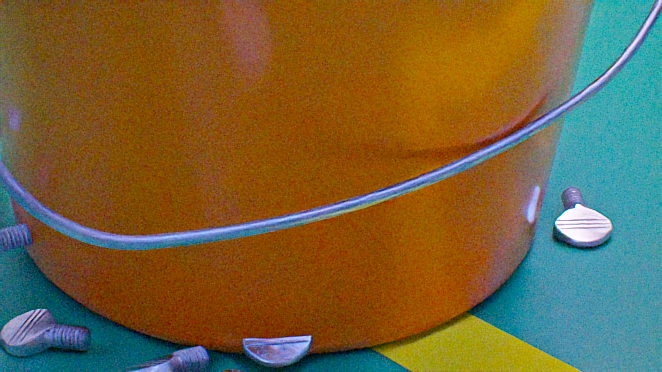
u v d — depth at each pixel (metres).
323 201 0.423
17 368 0.455
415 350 0.470
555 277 0.509
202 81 0.399
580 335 0.480
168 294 0.450
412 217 0.437
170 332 0.460
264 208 0.423
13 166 0.472
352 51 0.394
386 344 0.472
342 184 0.421
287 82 0.398
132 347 0.466
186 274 0.443
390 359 0.466
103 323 0.477
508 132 0.441
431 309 0.466
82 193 0.442
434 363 0.464
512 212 0.470
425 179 0.417
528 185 0.471
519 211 0.475
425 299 0.462
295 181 0.418
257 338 0.454
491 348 0.472
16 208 0.490
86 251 0.457
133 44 0.398
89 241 0.356
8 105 0.451
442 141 0.424
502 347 0.473
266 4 0.383
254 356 0.451
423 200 0.435
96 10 0.397
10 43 0.430
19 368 0.455
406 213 0.435
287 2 0.383
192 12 0.387
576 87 0.635
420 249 0.447
